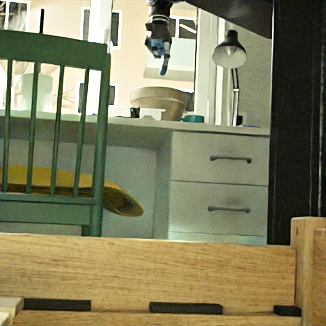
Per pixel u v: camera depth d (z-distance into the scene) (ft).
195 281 2.210
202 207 5.643
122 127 5.679
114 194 4.918
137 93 6.870
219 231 5.647
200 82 8.126
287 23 3.346
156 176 6.909
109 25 8.004
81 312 2.057
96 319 2.062
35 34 4.434
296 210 3.163
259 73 7.928
